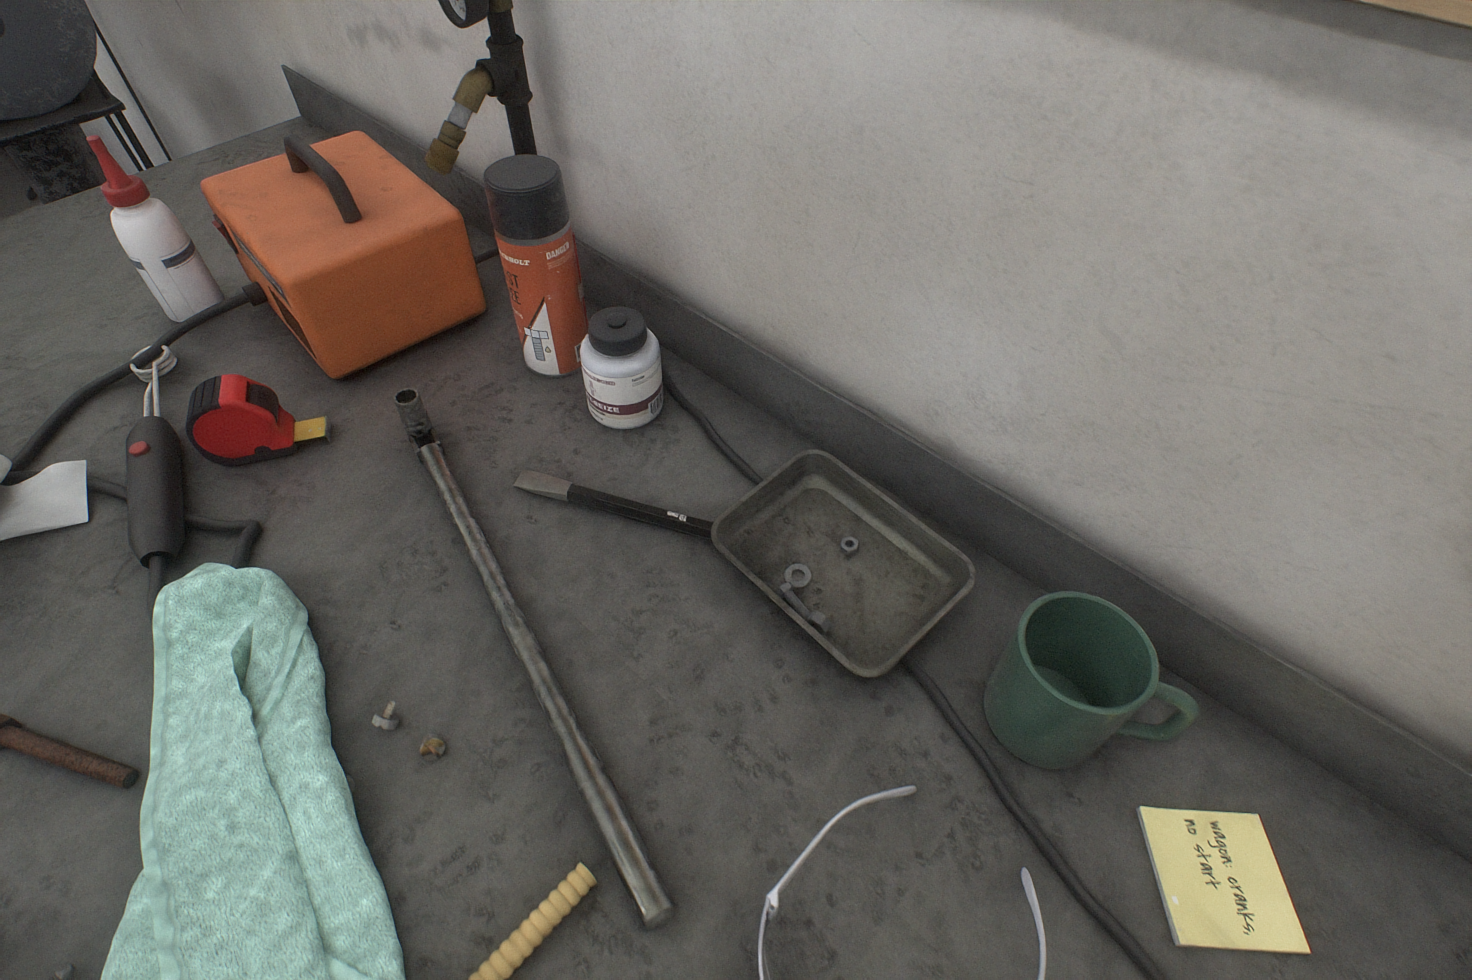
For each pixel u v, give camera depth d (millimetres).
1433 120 324
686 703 552
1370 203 354
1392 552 433
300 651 557
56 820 496
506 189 626
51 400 744
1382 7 302
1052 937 460
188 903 443
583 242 806
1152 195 415
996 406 568
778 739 536
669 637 586
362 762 522
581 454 706
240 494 671
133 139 1230
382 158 796
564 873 479
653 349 689
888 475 670
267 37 1104
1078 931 462
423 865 481
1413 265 355
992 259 503
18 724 530
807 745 533
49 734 532
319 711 525
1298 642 505
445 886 473
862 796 511
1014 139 450
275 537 642
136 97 1770
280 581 580
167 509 622
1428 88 320
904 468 650
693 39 572
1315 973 449
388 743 531
